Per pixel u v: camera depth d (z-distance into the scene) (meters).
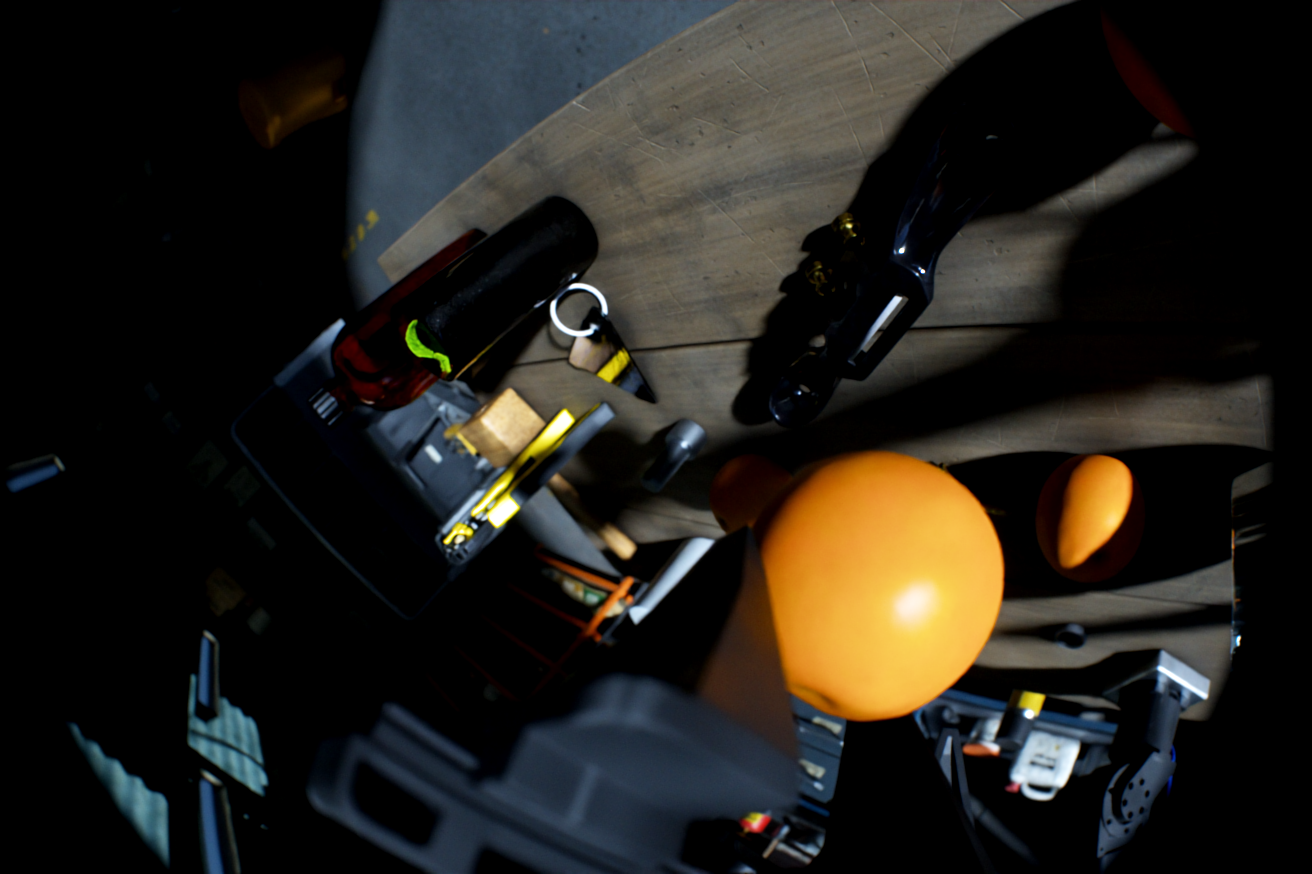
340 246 2.989
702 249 0.340
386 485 2.402
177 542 3.986
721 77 0.243
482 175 0.415
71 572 1.984
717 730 0.055
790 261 0.305
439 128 1.666
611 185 0.346
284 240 3.702
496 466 0.739
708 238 0.331
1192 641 0.244
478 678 3.903
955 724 1.840
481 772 0.057
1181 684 0.251
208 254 4.149
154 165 1.833
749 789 0.055
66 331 3.208
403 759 0.053
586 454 0.673
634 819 0.060
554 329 0.518
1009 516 0.307
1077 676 0.364
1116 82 0.122
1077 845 0.234
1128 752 0.260
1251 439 0.154
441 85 1.496
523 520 4.548
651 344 0.444
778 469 0.421
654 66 0.259
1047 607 0.344
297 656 4.758
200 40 1.245
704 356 0.414
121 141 1.386
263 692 4.659
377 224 2.469
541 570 4.488
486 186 0.423
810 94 0.222
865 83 0.201
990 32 0.146
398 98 1.661
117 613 3.251
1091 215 0.170
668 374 0.458
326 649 5.176
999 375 0.261
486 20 1.202
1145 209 0.148
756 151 0.265
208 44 1.262
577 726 0.054
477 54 1.318
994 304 0.237
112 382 3.632
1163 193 0.136
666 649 0.108
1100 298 0.191
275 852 2.576
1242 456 0.163
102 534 3.563
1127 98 0.123
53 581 1.713
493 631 4.125
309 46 1.582
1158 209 0.143
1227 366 0.151
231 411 4.526
